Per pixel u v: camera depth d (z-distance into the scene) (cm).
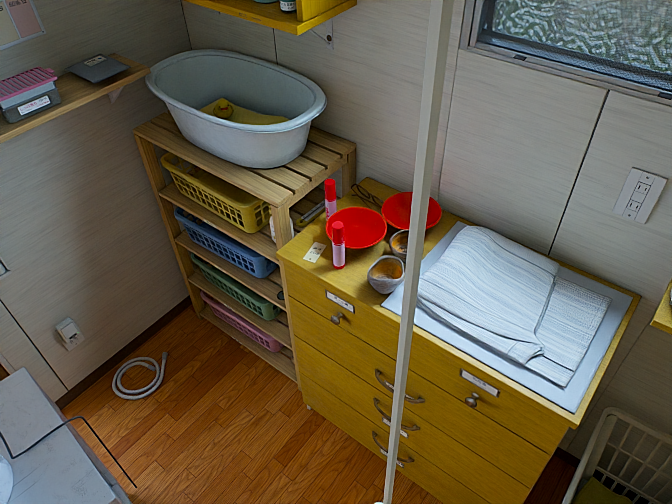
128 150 175.7
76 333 187.2
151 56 167.6
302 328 156.5
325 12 119.1
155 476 182.1
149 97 173.4
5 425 114.1
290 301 151.0
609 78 101.7
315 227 143.8
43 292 173.1
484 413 121.4
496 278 124.1
